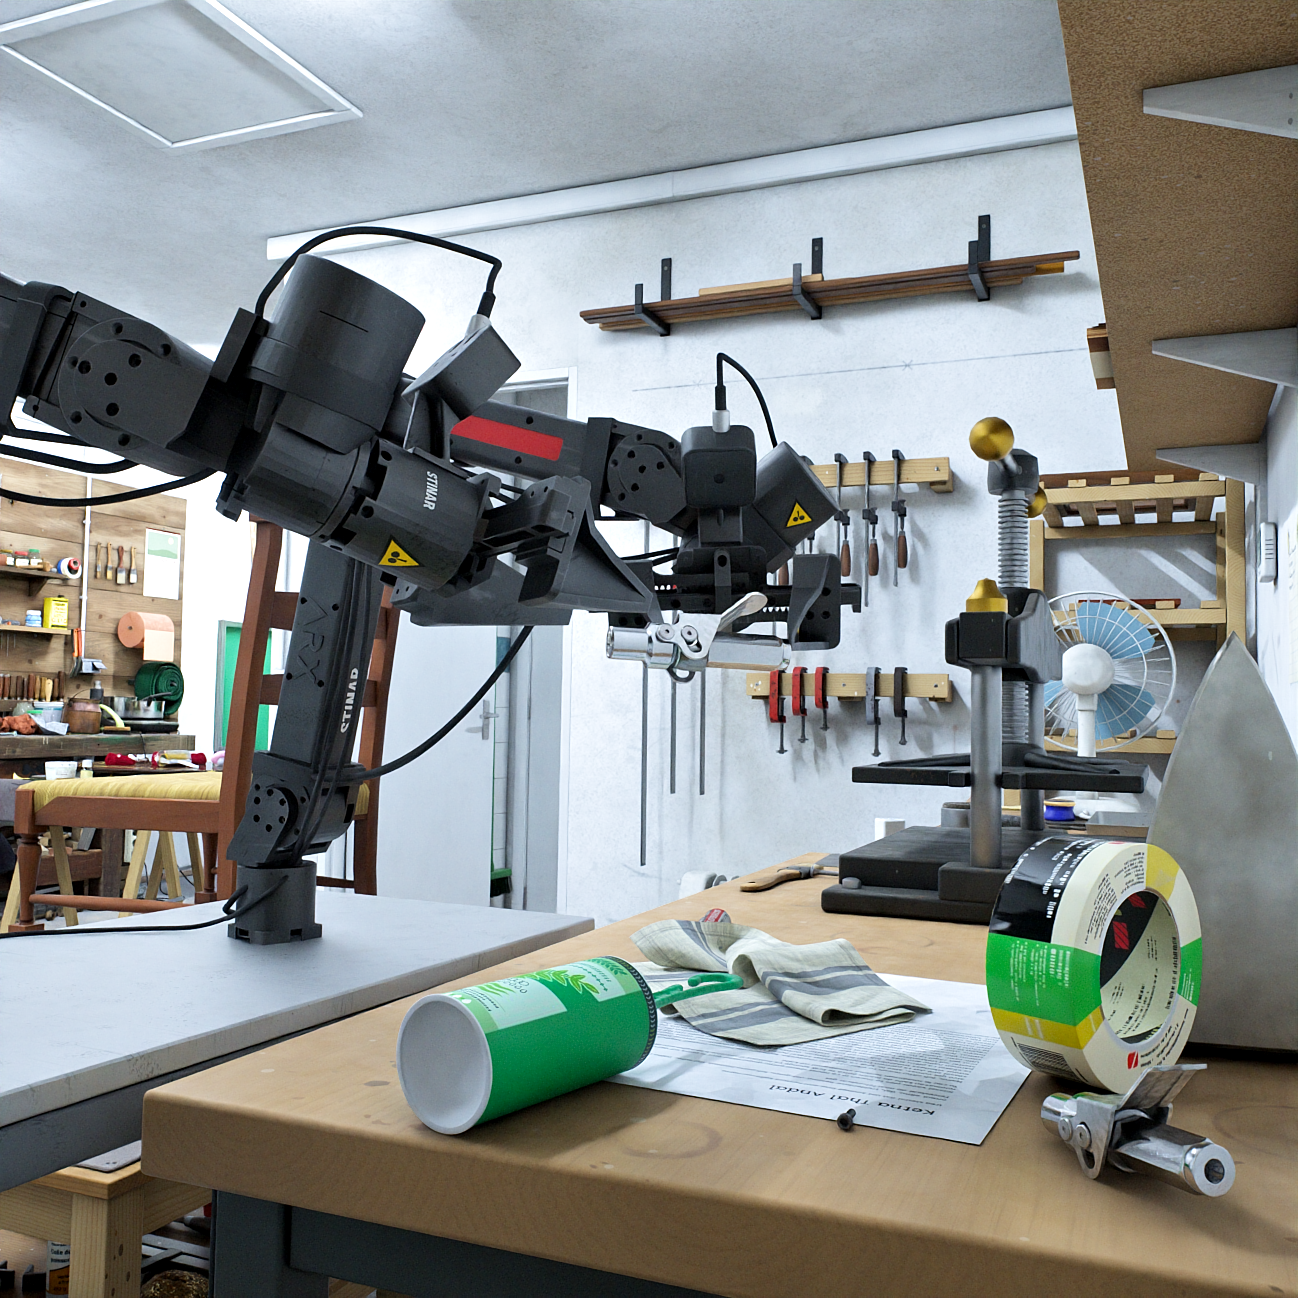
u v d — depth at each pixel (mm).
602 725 3585
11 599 6393
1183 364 1709
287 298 541
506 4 2737
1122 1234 444
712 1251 477
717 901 1225
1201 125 1027
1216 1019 673
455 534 579
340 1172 544
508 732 5315
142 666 7191
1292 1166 516
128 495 595
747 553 782
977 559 3201
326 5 2753
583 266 3698
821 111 3195
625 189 3611
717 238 3536
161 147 3432
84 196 3811
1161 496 2497
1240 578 2429
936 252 3290
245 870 960
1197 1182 445
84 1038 673
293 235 4076
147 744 6455
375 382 549
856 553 3325
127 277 4525
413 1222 528
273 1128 559
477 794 4667
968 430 3229
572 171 3574
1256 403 1910
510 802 5290
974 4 2705
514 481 5378
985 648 1118
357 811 2086
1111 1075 596
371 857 2116
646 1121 559
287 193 3762
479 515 586
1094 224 1234
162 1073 662
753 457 764
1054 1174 502
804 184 3444
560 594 566
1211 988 674
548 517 541
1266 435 2170
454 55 2953
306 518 552
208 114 3255
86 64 3012
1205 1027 674
